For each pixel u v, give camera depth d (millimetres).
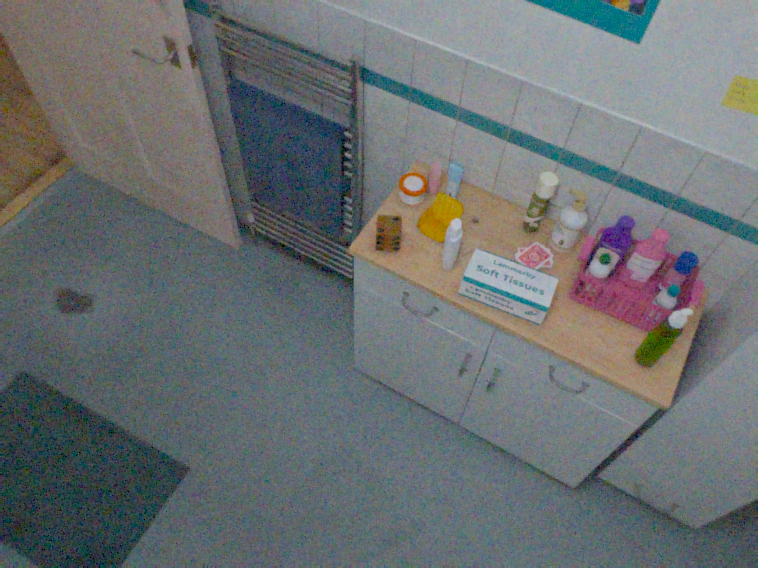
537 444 2084
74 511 2152
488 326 1709
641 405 1610
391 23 1630
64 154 3064
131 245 2782
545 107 1568
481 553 2133
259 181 2288
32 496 2174
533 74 1524
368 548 2130
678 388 1694
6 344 2499
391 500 2219
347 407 2402
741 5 1183
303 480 2247
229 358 2498
